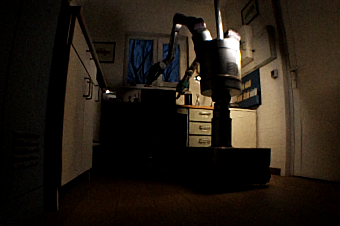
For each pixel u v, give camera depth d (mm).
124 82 3056
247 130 2334
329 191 1063
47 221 665
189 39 3066
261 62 2129
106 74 2938
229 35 1704
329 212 699
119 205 940
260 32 2101
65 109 830
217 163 1258
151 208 911
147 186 1423
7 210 483
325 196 959
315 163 1495
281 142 1908
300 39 1641
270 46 1956
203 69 1602
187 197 1123
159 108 2174
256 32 2310
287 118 1859
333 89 1312
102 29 2974
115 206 920
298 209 794
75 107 992
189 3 3110
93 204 929
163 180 1689
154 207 928
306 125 1626
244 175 1292
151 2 3061
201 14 3113
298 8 1605
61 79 816
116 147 2889
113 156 2879
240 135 2323
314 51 1484
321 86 1437
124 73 3064
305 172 1603
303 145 1656
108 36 2974
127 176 1849
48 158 794
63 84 818
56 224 649
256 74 2366
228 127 1551
